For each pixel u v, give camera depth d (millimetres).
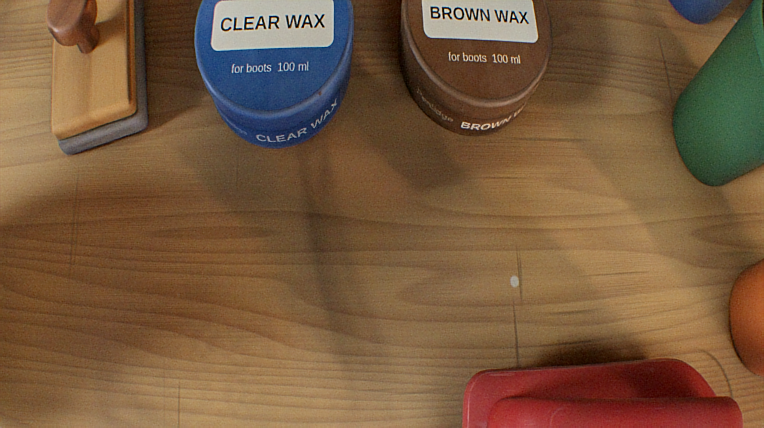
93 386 245
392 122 294
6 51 286
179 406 248
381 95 297
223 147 282
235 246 270
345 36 263
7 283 253
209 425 247
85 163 273
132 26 273
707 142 276
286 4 265
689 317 281
